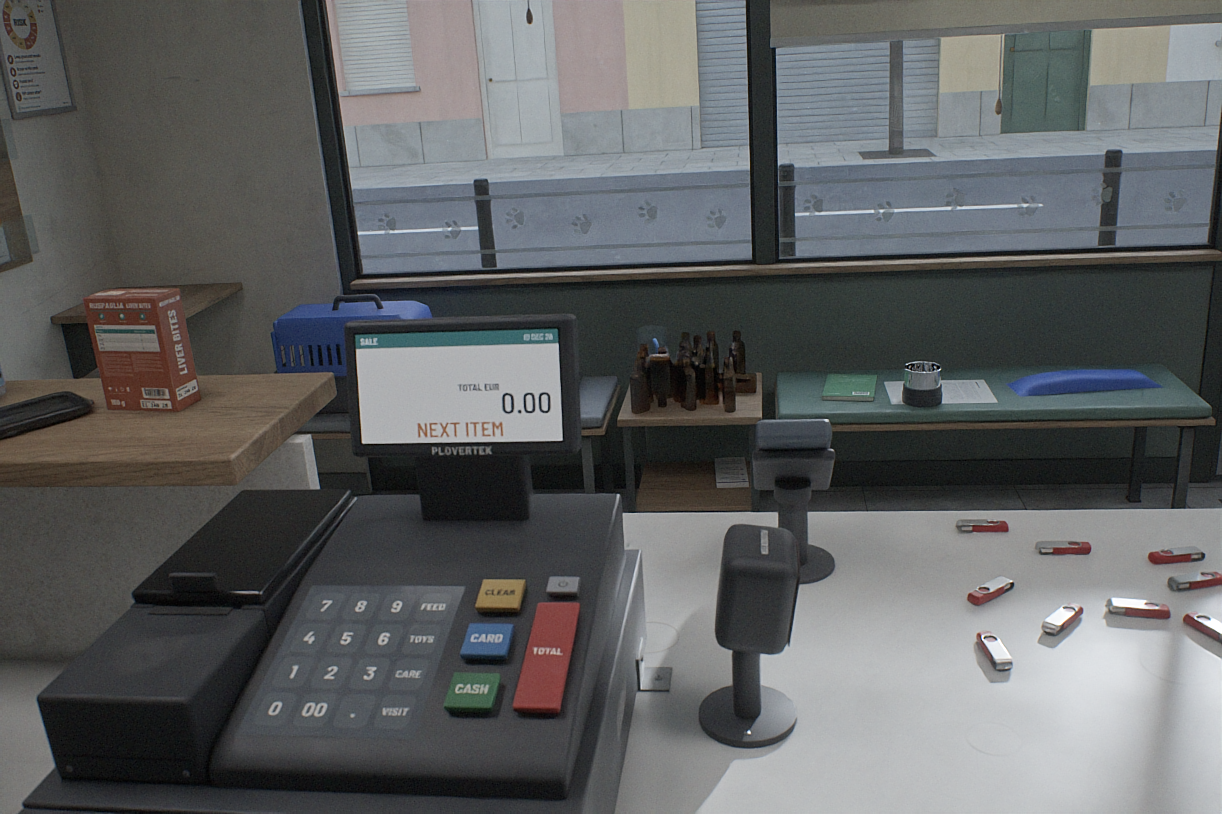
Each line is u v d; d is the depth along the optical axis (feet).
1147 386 10.221
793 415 10.193
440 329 3.145
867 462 12.041
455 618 2.871
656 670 3.519
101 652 2.697
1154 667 3.359
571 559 3.060
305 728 2.579
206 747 2.550
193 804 2.490
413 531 3.272
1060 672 3.370
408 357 3.166
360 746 2.518
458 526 3.281
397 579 3.032
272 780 2.517
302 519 3.394
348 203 11.848
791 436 3.747
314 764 2.503
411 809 2.431
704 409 10.504
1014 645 3.532
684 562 4.234
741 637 3.007
